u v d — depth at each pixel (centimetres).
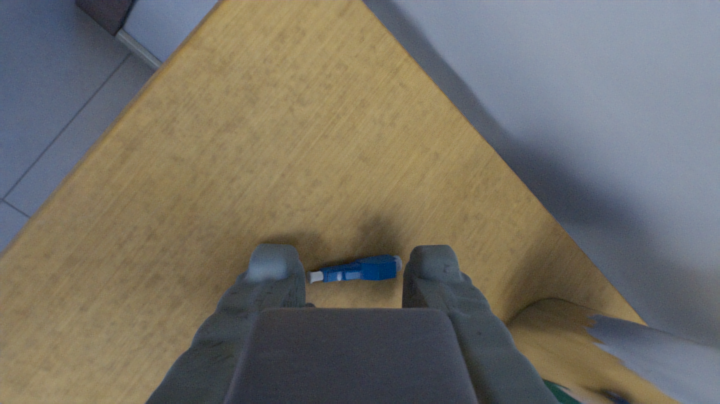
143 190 17.7
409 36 27.0
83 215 17.0
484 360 13.6
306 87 19.7
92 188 17.0
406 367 7.2
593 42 19.0
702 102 18.1
